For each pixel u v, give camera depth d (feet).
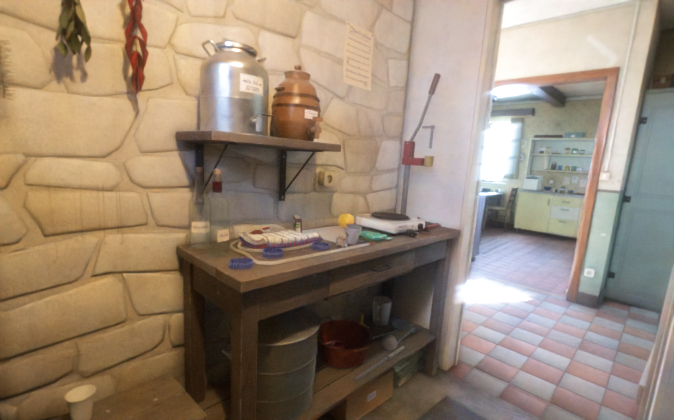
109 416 3.182
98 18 3.079
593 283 10.133
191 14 3.636
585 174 20.193
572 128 20.465
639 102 9.554
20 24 2.745
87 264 3.328
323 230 5.179
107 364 3.591
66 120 3.031
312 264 3.477
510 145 22.794
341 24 5.168
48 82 2.915
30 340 3.090
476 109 5.749
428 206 6.523
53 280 3.142
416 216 6.726
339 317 6.262
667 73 10.700
